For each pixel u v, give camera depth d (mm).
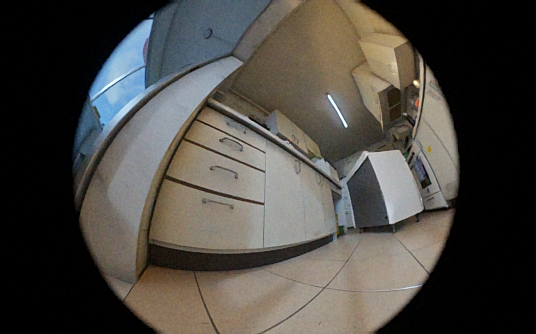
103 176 105
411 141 1037
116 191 131
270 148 814
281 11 442
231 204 430
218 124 583
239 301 171
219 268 359
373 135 2531
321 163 1836
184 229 306
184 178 375
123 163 161
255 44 839
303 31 843
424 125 318
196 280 229
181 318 61
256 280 311
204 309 111
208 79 509
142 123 222
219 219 409
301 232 691
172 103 320
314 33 836
